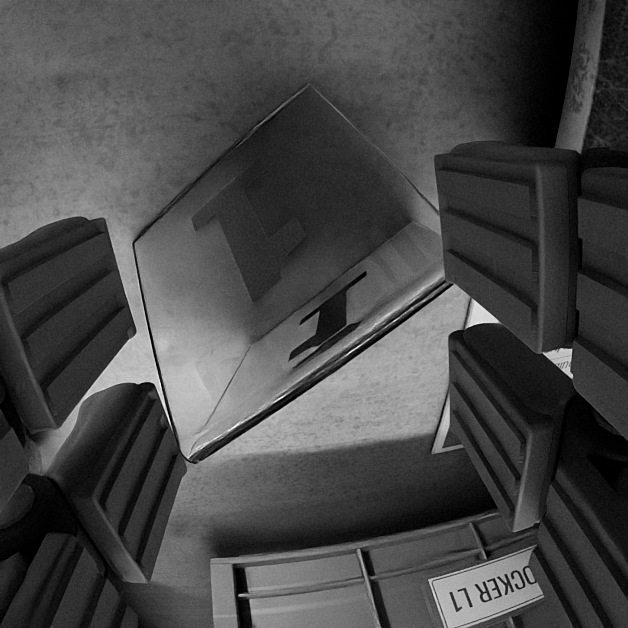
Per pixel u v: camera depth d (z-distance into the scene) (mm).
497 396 51
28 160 129
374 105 141
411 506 289
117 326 59
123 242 153
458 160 50
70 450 52
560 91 144
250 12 118
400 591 259
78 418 61
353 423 226
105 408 60
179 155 140
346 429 228
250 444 223
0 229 140
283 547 295
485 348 59
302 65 130
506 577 251
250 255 116
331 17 122
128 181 141
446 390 225
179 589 324
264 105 136
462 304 195
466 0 122
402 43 130
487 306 51
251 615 244
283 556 276
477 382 57
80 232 52
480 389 55
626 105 98
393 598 255
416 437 243
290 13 120
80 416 61
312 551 280
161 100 129
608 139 108
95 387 187
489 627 226
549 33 130
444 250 61
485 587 246
